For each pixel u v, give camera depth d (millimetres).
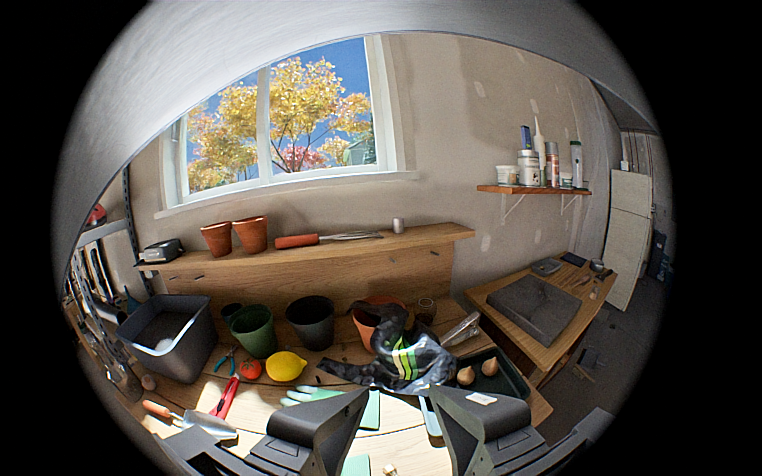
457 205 587
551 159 495
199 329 354
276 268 535
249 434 179
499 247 658
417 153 530
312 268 550
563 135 586
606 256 918
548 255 742
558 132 577
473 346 392
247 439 165
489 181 583
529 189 432
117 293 436
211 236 398
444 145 533
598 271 443
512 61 464
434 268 606
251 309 474
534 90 509
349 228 559
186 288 505
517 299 486
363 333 412
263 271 532
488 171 573
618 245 728
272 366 324
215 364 344
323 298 520
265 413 242
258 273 531
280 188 472
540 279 547
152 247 364
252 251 433
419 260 590
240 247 505
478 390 262
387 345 355
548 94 518
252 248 430
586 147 630
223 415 197
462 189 576
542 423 335
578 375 450
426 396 261
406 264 587
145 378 148
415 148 526
